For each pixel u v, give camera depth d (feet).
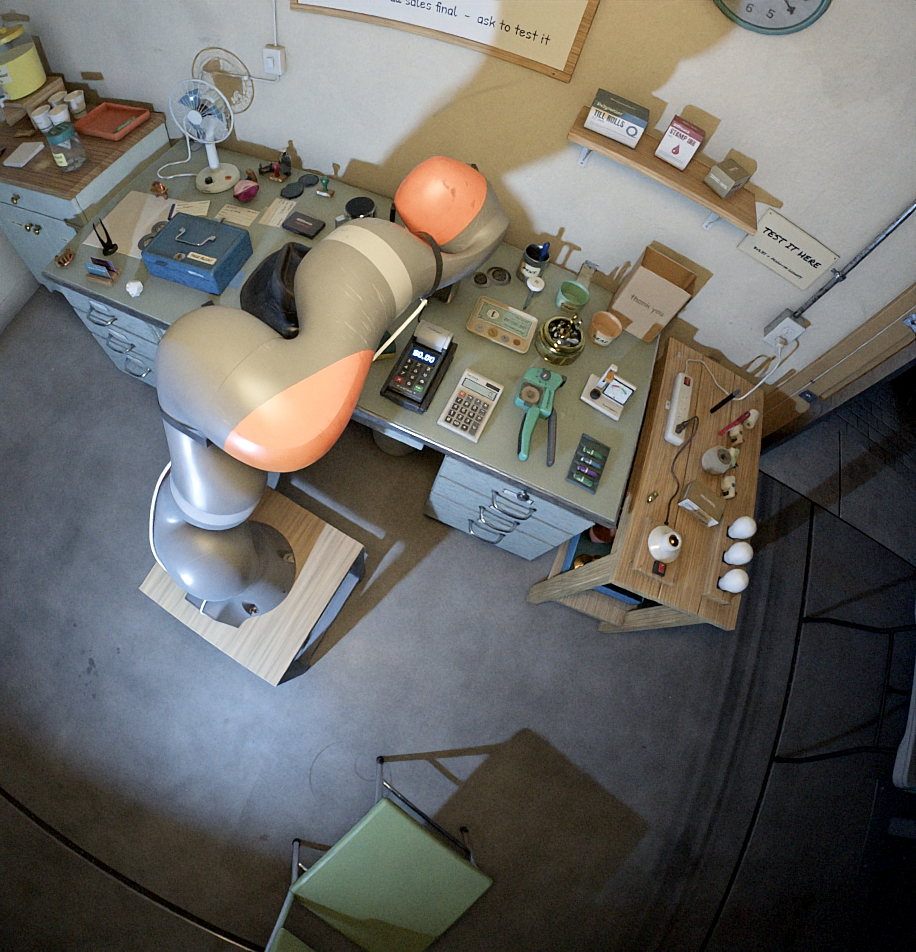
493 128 3.474
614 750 5.304
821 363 3.948
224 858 4.192
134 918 3.643
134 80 3.840
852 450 7.772
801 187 2.746
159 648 4.919
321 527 3.918
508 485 3.872
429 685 5.299
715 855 4.899
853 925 4.474
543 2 2.370
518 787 5.007
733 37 2.080
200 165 4.360
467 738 5.141
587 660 5.666
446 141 3.742
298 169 4.510
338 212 4.327
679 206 3.422
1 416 5.453
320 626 4.926
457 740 5.118
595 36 2.488
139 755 4.437
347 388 1.610
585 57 2.659
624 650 5.776
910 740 3.426
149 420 5.839
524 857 4.698
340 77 3.428
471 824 4.779
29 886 3.432
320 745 4.869
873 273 2.957
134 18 3.081
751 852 4.942
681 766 5.320
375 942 3.026
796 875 4.829
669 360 4.396
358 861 3.298
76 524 5.204
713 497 3.743
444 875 3.348
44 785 4.013
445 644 5.494
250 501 2.003
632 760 5.282
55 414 5.624
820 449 7.585
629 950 4.306
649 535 3.619
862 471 7.643
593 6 2.263
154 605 5.077
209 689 4.871
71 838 3.852
